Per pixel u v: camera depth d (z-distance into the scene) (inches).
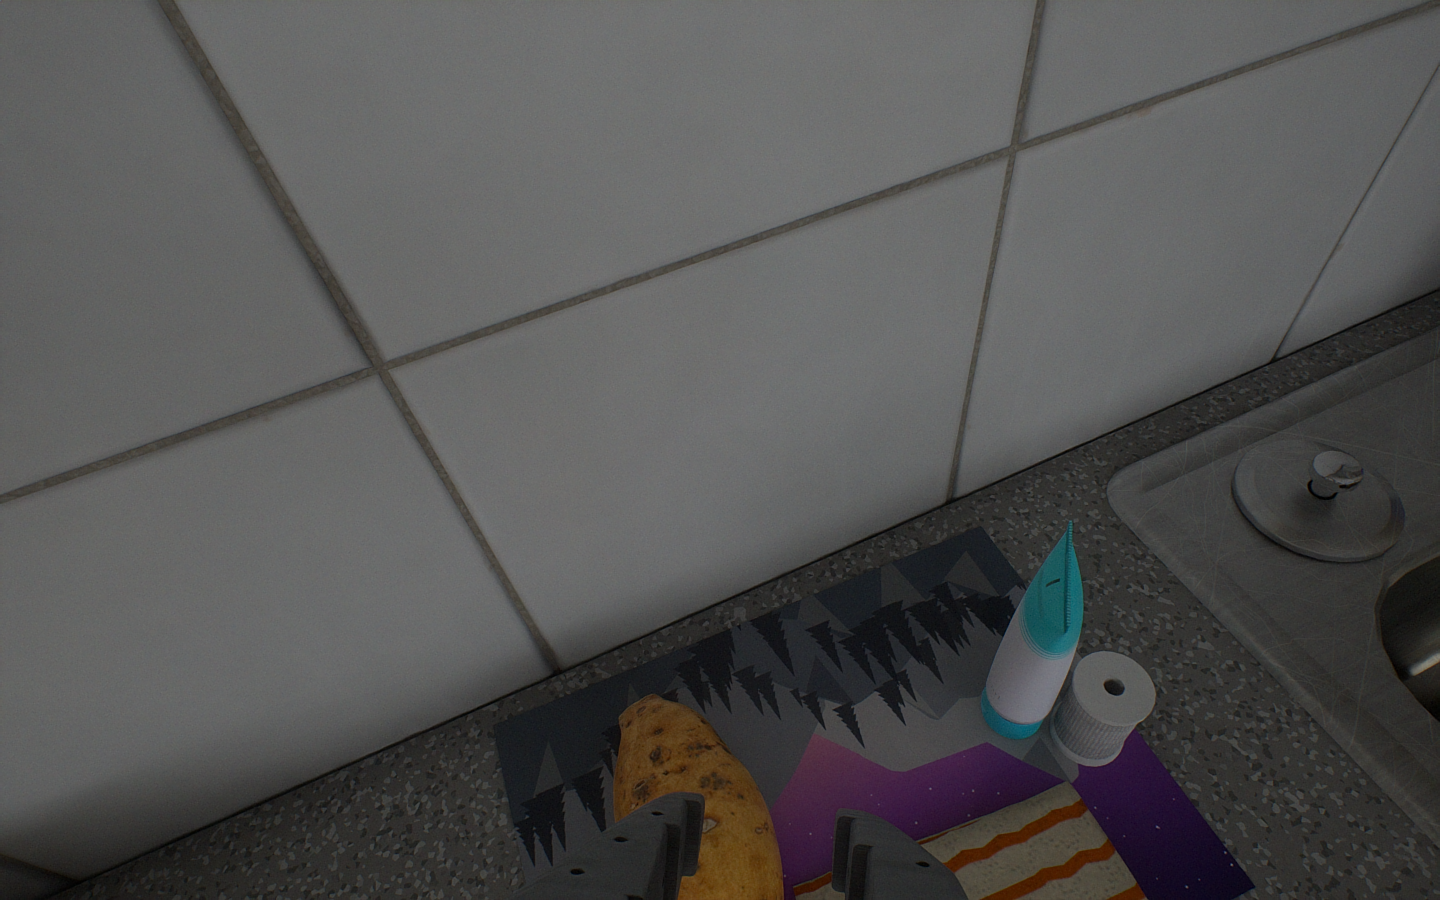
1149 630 13.48
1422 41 11.80
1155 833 11.49
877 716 12.96
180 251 6.94
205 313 7.39
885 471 13.93
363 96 6.69
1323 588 13.56
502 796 12.76
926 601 14.18
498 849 12.25
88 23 5.68
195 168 6.56
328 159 6.92
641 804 10.73
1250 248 13.75
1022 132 9.95
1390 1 10.95
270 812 12.95
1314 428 15.69
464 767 13.12
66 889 12.64
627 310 9.31
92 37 5.74
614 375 9.91
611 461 10.95
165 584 9.33
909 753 12.54
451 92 6.95
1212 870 11.13
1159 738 12.36
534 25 6.85
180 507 8.70
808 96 8.36
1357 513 14.06
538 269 8.47
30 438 7.53
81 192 6.35
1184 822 11.55
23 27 5.56
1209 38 10.07
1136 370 15.04
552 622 12.98
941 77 8.86
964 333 12.17
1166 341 14.75
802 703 13.22
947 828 11.80
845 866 4.78
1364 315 17.40
